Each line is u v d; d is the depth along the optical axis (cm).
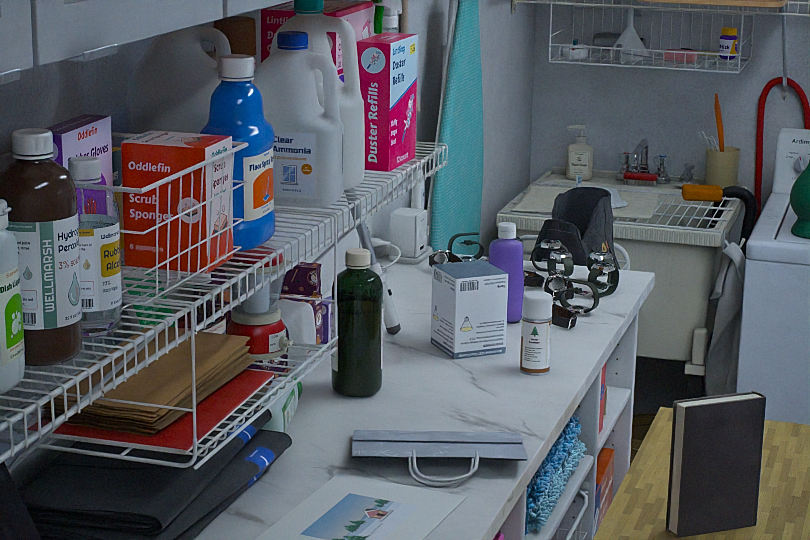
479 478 231.7
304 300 274.7
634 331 340.1
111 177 195.8
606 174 474.8
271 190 214.4
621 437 346.8
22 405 211.8
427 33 372.0
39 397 213.9
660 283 419.6
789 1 422.2
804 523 260.0
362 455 231.8
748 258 385.8
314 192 233.3
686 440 249.8
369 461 237.2
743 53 458.5
